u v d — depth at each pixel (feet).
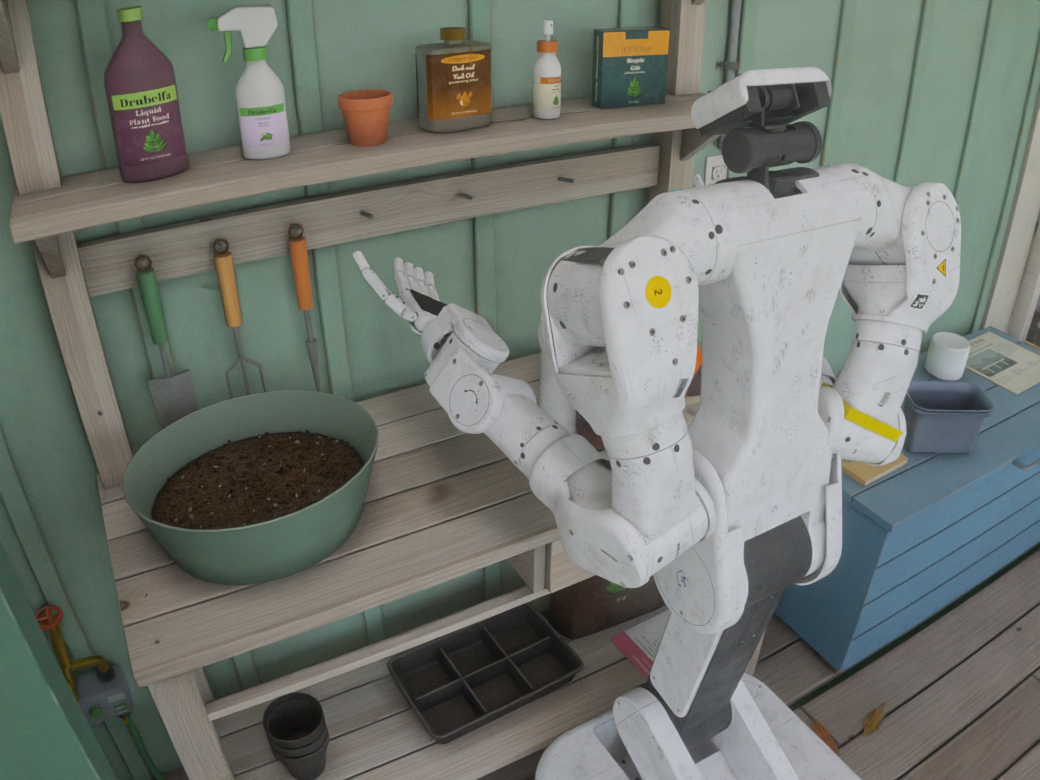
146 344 4.264
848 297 3.461
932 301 3.137
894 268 3.173
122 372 4.304
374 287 3.854
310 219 4.281
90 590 4.792
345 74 4.168
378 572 3.746
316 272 4.575
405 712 5.257
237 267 4.367
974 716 6.089
